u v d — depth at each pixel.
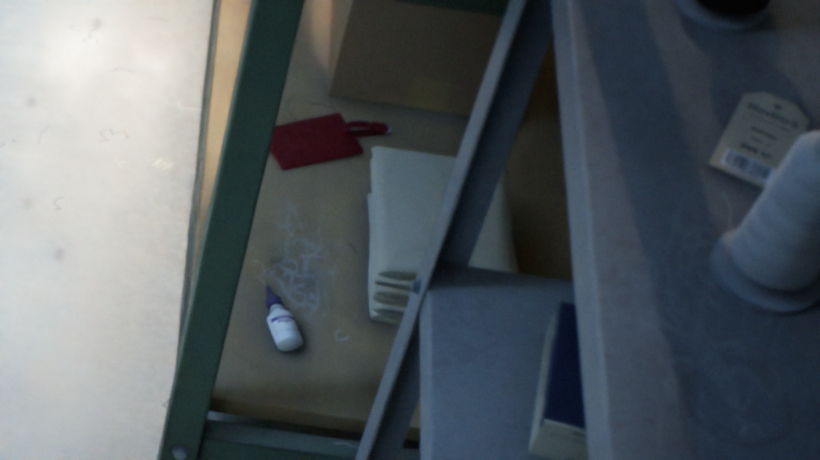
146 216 2.414
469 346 1.598
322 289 2.132
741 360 1.070
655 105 1.205
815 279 1.111
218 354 1.895
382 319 2.105
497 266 2.064
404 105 2.344
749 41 1.259
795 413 1.049
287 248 2.167
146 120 2.529
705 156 1.179
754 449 1.029
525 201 2.261
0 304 2.291
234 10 2.430
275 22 1.570
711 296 1.101
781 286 1.089
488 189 1.591
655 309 1.089
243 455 2.026
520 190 2.273
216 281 1.815
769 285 1.091
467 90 2.316
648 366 1.059
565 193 2.278
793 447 1.033
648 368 1.058
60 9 2.657
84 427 2.185
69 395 2.213
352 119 2.321
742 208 1.152
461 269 1.655
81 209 2.409
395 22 2.247
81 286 2.325
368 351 2.079
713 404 1.047
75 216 2.400
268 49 1.593
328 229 2.194
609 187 1.151
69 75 2.570
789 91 1.230
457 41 2.260
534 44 1.470
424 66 2.294
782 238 1.068
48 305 2.299
